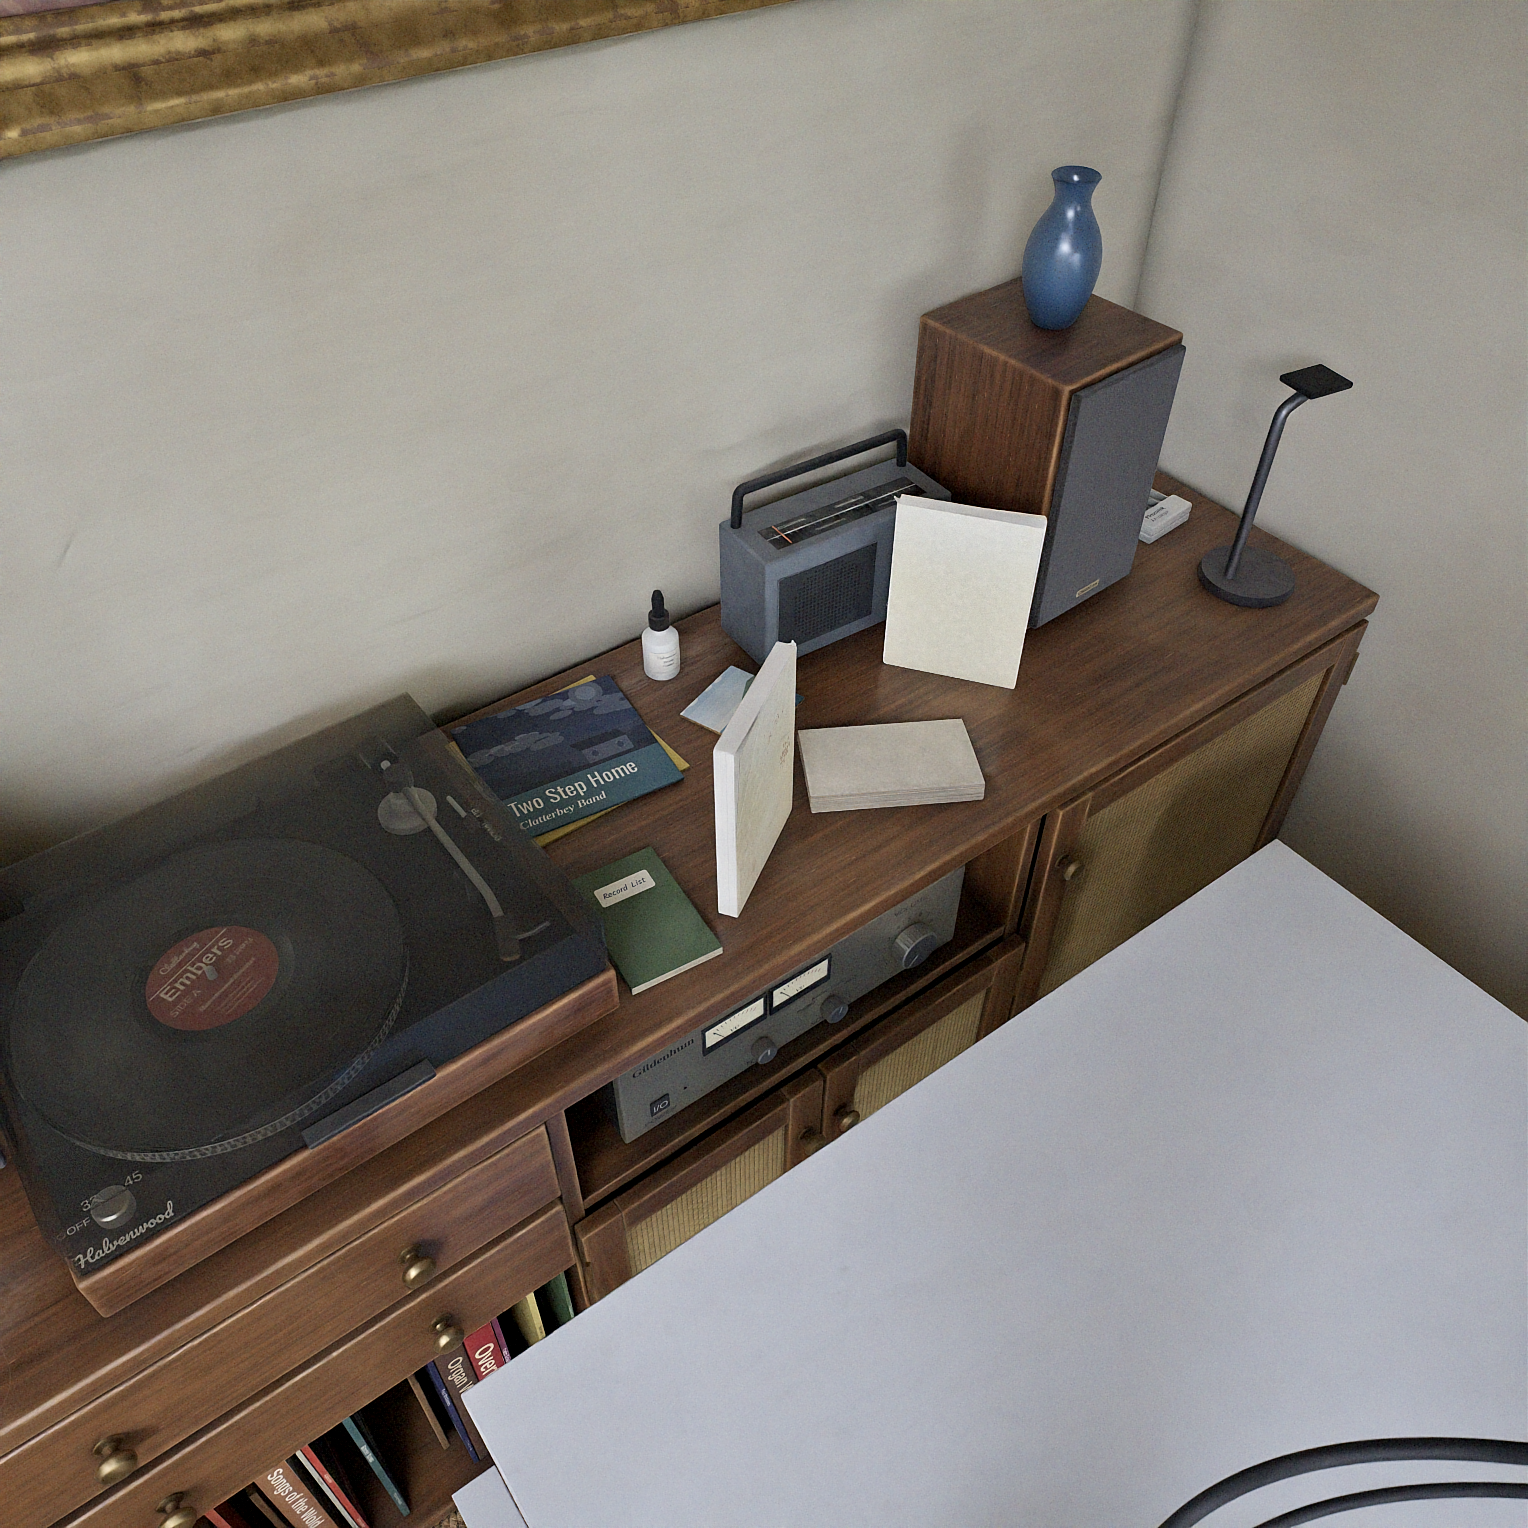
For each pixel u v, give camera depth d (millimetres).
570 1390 831
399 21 923
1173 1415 822
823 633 1421
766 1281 883
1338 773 1753
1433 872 1694
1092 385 1269
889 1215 918
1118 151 1510
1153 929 1106
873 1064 1387
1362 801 1740
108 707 1125
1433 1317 868
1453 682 1551
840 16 1176
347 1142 941
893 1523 777
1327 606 1506
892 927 1313
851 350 1430
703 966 1126
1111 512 1420
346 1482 1390
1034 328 1340
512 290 1132
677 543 1437
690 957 1122
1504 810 1568
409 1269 1010
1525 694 1482
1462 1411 824
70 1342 891
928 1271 889
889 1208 922
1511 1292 880
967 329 1338
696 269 1239
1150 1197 929
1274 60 1407
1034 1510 782
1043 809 1286
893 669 1419
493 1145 1016
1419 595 1539
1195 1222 915
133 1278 877
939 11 1240
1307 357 1526
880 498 1395
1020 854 1361
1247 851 1791
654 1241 1322
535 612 1367
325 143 967
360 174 996
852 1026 1350
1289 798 1743
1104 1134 965
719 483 1423
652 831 1242
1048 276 1284
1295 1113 979
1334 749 1741
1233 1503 785
